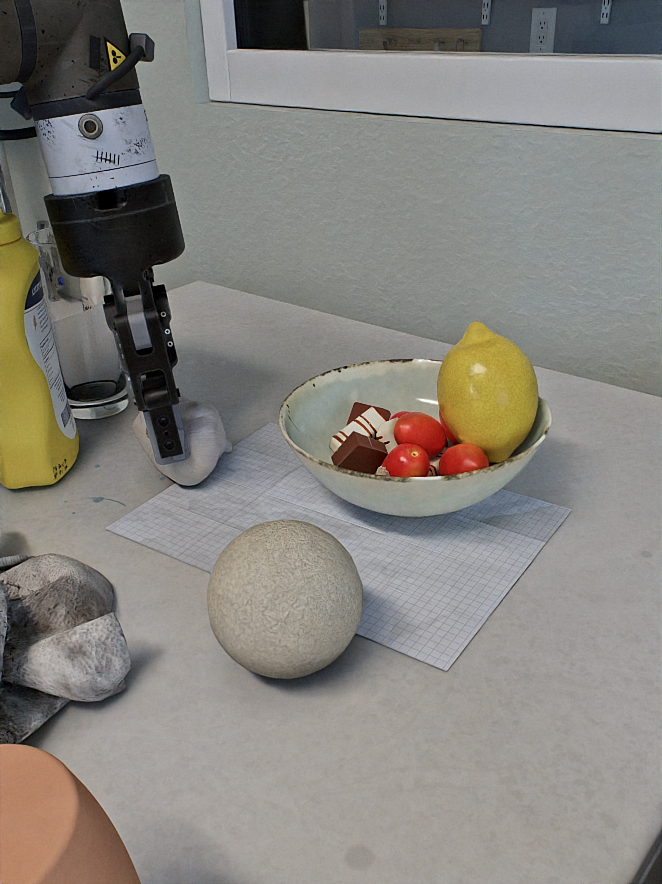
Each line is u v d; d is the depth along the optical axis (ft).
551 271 2.433
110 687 1.315
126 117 1.585
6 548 1.716
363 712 1.298
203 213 3.284
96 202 1.589
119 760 1.236
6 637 1.375
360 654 1.409
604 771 1.189
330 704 1.315
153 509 1.817
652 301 2.278
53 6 1.460
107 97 1.555
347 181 2.778
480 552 1.640
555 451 1.979
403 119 2.587
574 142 2.250
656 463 1.915
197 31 3.015
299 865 1.080
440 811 1.142
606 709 1.287
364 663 1.390
